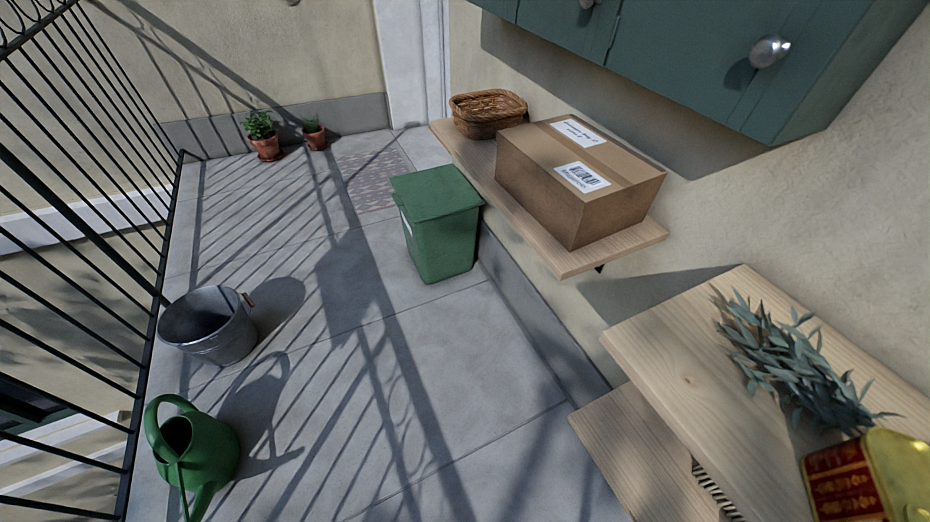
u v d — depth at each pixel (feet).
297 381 4.050
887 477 0.896
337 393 3.971
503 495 3.350
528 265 4.071
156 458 2.885
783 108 1.152
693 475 2.264
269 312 4.695
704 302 1.607
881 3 0.942
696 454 1.197
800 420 1.248
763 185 1.616
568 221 1.895
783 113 1.156
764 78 1.174
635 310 2.658
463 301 4.944
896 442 0.957
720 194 1.808
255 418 3.751
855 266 1.407
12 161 2.994
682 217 2.049
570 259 1.952
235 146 7.292
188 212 6.057
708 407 1.268
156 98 6.242
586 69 2.366
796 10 1.051
